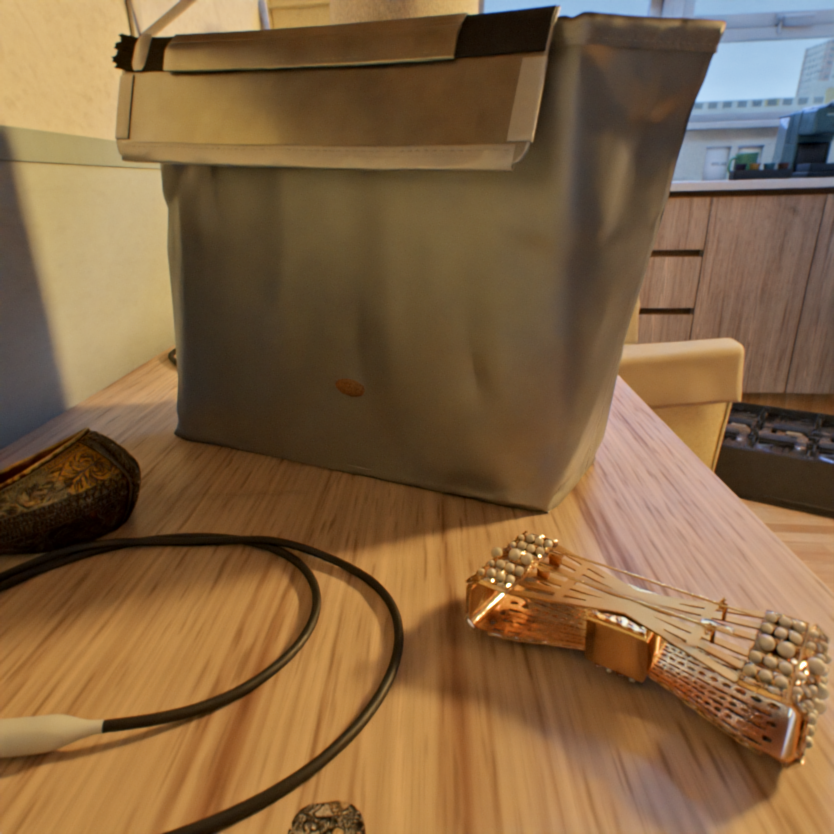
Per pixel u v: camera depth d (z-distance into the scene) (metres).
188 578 0.319
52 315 0.521
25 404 0.489
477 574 0.273
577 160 0.320
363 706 0.244
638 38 0.309
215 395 0.456
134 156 0.398
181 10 0.663
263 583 0.315
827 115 2.726
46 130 0.520
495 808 0.208
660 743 0.233
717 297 2.807
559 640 0.269
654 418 0.540
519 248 0.339
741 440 2.290
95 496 0.338
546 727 0.237
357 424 0.416
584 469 0.420
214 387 0.454
